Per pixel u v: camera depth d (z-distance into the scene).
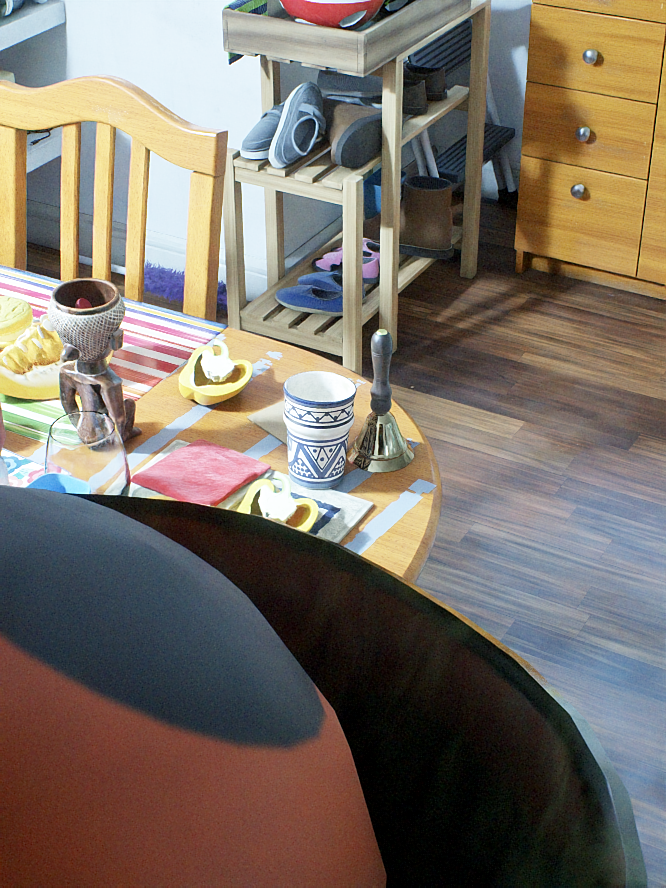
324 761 0.150
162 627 0.141
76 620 0.137
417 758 0.197
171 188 3.602
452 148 3.838
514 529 2.848
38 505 0.154
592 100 3.400
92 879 0.123
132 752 0.130
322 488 1.658
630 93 3.346
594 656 2.544
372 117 3.109
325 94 3.527
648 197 3.448
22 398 1.831
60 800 0.125
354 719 0.205
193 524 0.212
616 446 3.087
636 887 0.156
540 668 2.519
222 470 1.661
